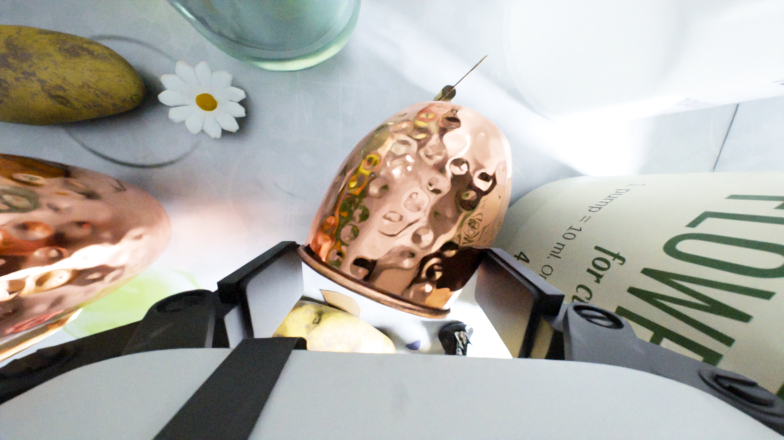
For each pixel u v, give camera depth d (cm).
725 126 18.3
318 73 13.4
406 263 7.2
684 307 6.5
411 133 7.9
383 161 7.7
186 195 14.0
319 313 14.8
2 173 7.5
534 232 12.8
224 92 12.1
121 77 10.6
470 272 8.6
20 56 9.0
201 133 13.3
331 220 8.1
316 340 13.8
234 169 14.0
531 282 6.6
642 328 7.3
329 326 14.3
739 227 6.6
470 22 13.9
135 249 10.5
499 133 8.9
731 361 5.5
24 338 11.2
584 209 11.2
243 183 14.3
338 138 14.4
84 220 8.6
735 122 18.0
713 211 7.4
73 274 8.3
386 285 7.2
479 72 14.7
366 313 17.7
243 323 6.4
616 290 8.2
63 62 9.5
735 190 7.6
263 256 7.7
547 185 15.8
